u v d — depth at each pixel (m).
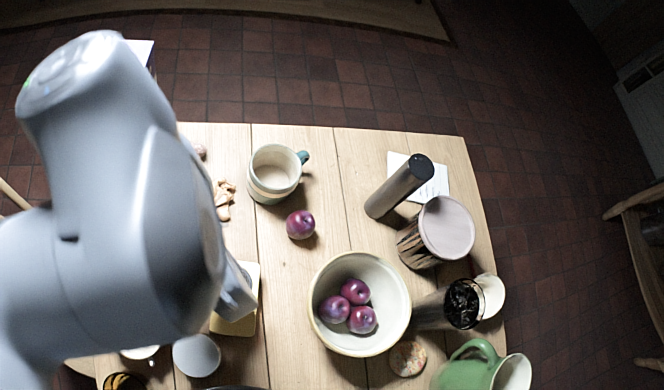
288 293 0.634
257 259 0.646
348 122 1.761
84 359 0.717
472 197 0.815
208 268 0.170
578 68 2.914
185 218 0.165
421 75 2.035
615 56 3.417
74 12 1.672
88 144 0.149
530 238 1.772
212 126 0.728
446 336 0.665
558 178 2.040
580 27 3.638
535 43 2.728
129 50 0.180
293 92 1.757
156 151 0.178
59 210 0.144
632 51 3.174
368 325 0.573
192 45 1.739
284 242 0.669
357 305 0.600
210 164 0.695
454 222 0.635
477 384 0.485
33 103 0.142
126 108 0.169
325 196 0.725
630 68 3.218
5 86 1.388
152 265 0.147
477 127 1.985
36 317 0.139
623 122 2.886
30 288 0.138
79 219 0.144
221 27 1.830
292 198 0.707
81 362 0.711
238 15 1.890
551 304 1.642
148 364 0.525
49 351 0.150
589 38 3.594
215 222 0.212
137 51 0.439
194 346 0.464
